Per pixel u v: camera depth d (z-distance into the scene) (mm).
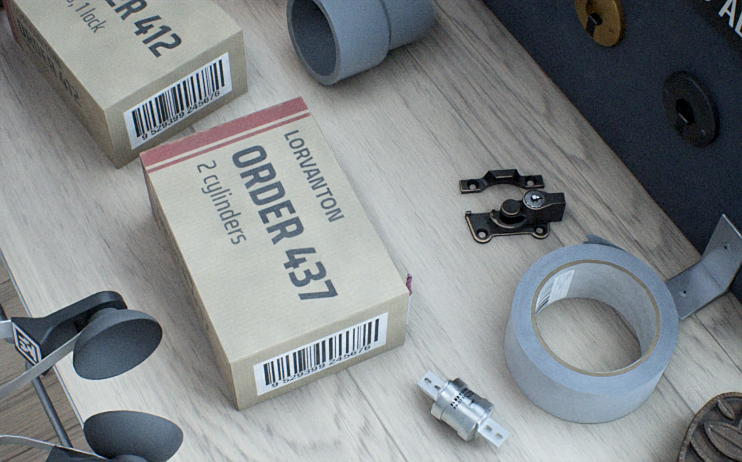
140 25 829
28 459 1391
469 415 712
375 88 890
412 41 895
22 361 1466
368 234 734
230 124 780
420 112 878
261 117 784
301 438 731
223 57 835
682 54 724
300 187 752
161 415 737
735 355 769
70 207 824
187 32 825
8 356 1469
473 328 777
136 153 844
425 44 916
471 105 883
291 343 696
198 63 821
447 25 928
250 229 734
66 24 829
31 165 844
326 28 901
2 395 453
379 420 739
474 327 778
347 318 702
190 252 724
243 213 740
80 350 460
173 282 792
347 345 732
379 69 901
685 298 788
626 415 743
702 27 692
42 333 454
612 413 730
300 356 715
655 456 728
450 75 899
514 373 750
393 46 880
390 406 745
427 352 767
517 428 738
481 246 813
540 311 785
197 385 750
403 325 745
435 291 793
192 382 751
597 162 856
